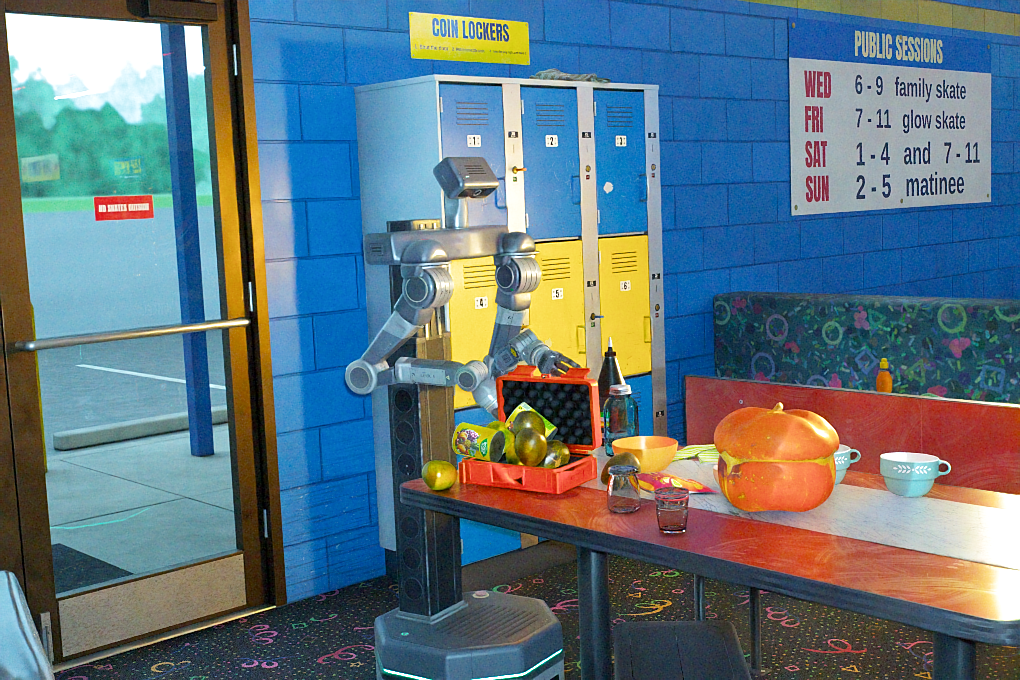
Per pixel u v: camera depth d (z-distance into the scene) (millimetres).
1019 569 2097
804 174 6459
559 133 4574
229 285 4232
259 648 3989
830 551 2251
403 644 3272
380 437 4608
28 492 3798
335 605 4386
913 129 7185
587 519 2544
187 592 4186
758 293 5917
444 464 2842
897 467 2582
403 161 4332
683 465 3000
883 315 5324
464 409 4715
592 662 2988
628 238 4867
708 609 4179
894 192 7081
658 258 5001
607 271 4795
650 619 4105
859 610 2029
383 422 4584
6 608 2177
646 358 4982
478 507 2703
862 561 2183
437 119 4177
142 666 3873
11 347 3737
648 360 4991
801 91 6398
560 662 3391
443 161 3196
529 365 3256
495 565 4517
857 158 6796
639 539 2381
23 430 3776
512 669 3228
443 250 3106
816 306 5562
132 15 3940
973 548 2227
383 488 4629
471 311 4328
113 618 4009
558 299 4620
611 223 4795
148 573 4105
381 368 3222
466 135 4267
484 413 4397
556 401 2960
